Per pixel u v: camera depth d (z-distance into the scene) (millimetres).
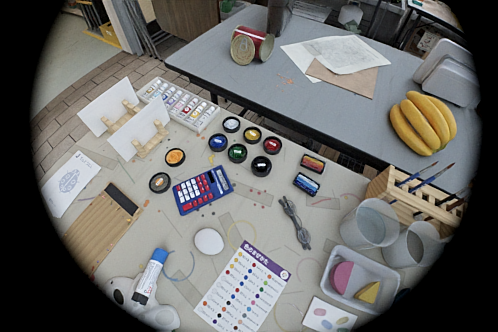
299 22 849
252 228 380
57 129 1323
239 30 614
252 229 379
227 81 585
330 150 946
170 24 1268
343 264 323
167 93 575
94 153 462
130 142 425
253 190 427
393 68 672
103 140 487
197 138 504
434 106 429
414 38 1751
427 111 436
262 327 279
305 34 783
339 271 316
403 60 712
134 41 1789
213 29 779
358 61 675
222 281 321
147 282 280
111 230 356
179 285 312
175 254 344
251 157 477
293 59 667
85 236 341
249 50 609
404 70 670
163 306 283
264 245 362
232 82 583
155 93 578
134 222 372
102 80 1673
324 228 383
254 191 426
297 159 478
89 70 1762
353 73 625
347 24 1813
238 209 402
